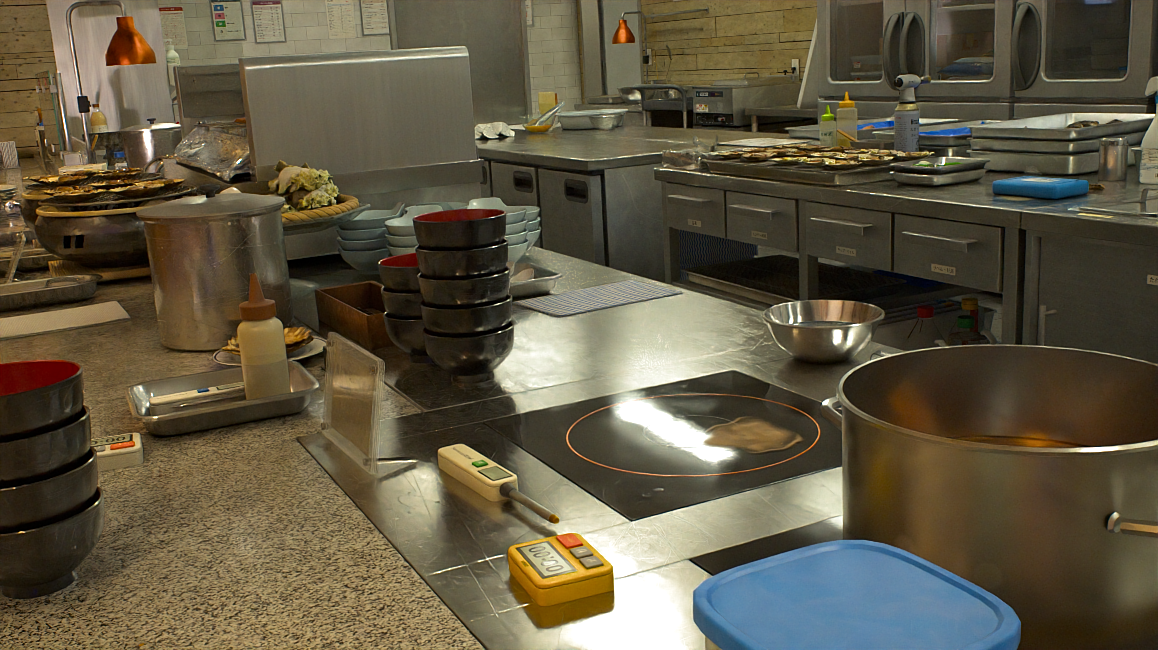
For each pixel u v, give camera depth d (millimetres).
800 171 3054
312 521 1025
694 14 8236
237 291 1667
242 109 3067
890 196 2744
